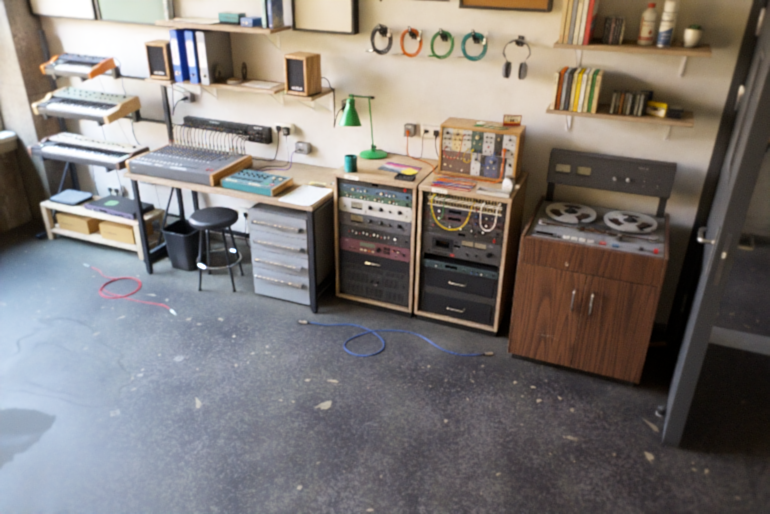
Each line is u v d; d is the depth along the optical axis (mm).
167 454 2976
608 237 3281
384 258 3922
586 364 3444
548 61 3540
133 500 2737
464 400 3339
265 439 3067
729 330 3970
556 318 3397
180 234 4695
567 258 3231
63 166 5216
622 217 3452
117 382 3445
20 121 4931
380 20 3807
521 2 3404
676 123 3186
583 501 2758
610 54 3407
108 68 4414
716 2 3137
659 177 3409
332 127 4230
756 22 3101
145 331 3885
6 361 3607
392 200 3733
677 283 3781
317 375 3514
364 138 4173
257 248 4104
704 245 3327
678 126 3427
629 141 3552
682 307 3802
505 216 3502
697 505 2753
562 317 3381
